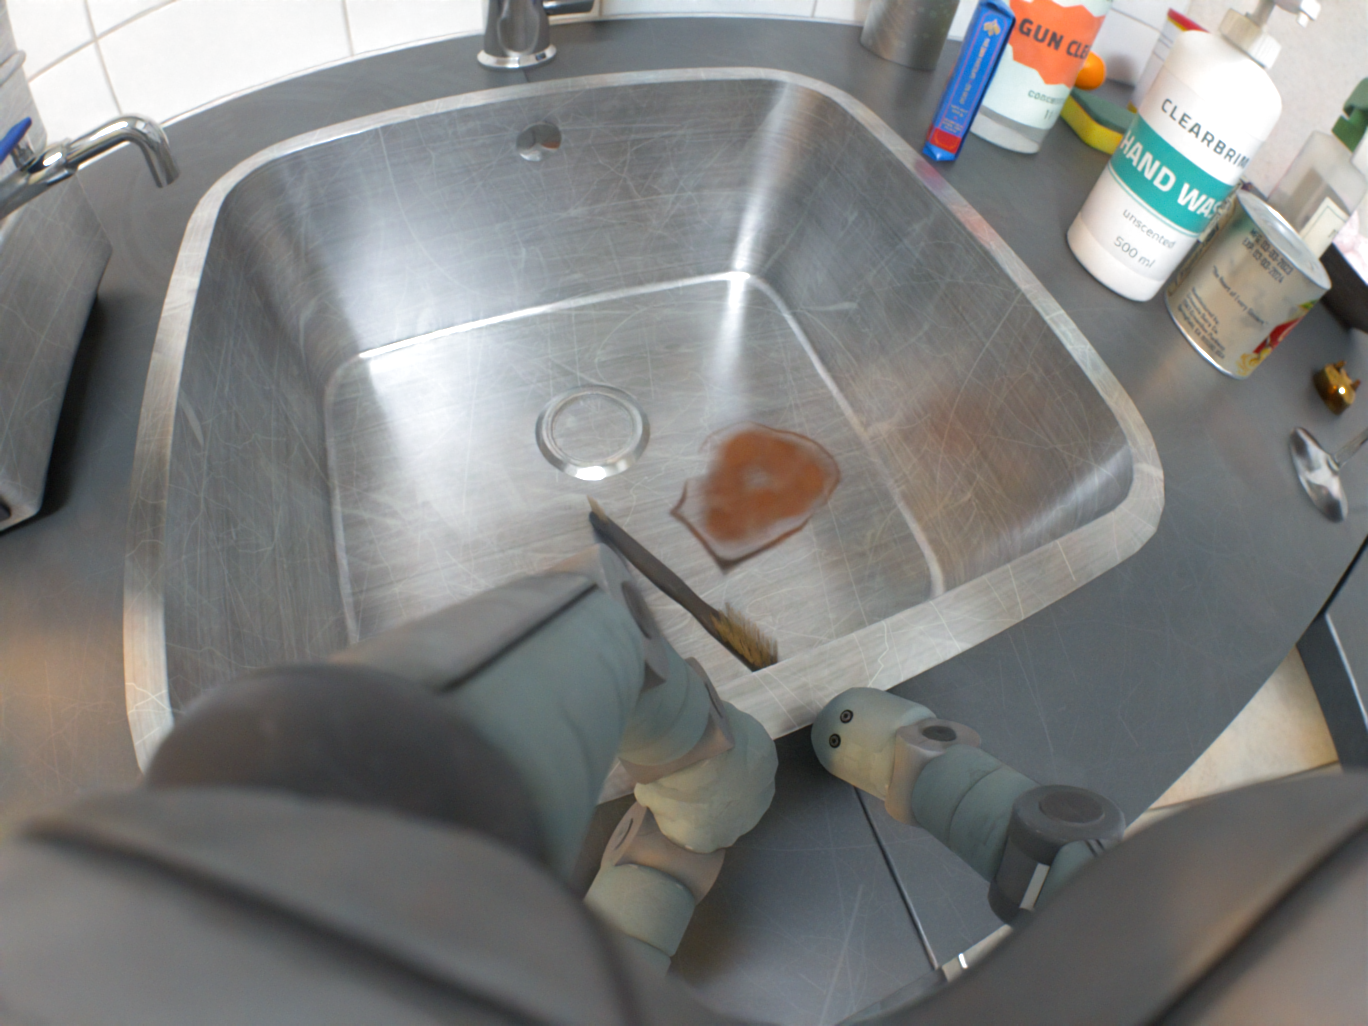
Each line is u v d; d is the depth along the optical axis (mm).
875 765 132
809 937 141
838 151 382
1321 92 384
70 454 176
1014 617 193
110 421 187
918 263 349
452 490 387
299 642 261
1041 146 395
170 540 172
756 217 469
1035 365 289
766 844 153
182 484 189
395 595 349
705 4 429
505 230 401
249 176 273
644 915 103
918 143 353
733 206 458
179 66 280
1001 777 105
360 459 390
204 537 198
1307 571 226
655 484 408
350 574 350
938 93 411
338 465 385
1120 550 212
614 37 389
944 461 375
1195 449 252
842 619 377
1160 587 209
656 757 102
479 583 360
